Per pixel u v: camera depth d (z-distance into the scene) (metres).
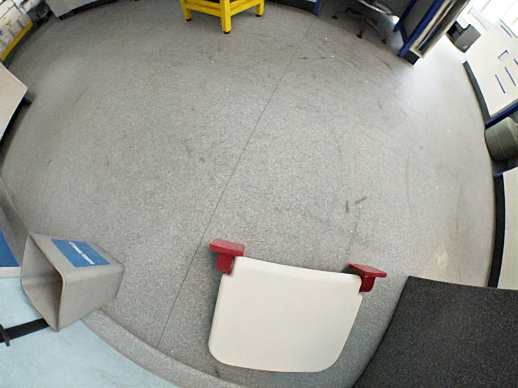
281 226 0.605
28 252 0.281
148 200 0.610
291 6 0.906
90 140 0.658
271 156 0.654
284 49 0.782
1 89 0.404
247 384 0.474
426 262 0.579
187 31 0.814
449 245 0.594
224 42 0.786
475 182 0.676
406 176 0.657
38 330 0.217
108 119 0.680
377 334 0.518
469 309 0.232
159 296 0.542
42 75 0.802
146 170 0.633
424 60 0.890
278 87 0.722
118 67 0.756
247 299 0.485
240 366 0.456
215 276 0.566
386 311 0.539
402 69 0.819
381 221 0.614
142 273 0.556
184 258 0.575
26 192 0.592
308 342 0.466
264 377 0.484
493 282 0.485
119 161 0.638
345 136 0.682
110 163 0.636
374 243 0.597
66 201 0.596
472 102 0.861
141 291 0.542
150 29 0.833
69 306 0.281
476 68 0.788
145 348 0.481
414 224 0.614
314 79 0.741
